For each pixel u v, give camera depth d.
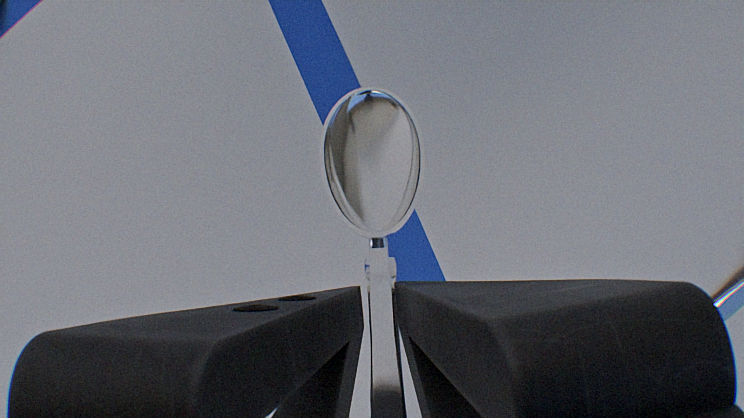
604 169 0.209
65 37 0.240
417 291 0.076
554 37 0.205
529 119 0.212
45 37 0.242
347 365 0.090
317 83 0.223
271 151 0.230
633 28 0.199
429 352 0.070
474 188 0.219
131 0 0.232
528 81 0.210
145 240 0.246
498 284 0.069
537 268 0.219
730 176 0.200
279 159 0.230
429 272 0.226
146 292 0.250
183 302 0.247
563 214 0.215
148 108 0.237
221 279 0.242
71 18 0.238
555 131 0.211
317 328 0.071
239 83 0.228
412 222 0.224
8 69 0.249
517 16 0.207
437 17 0.212
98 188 0.247
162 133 0.237
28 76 0.247
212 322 0.051
